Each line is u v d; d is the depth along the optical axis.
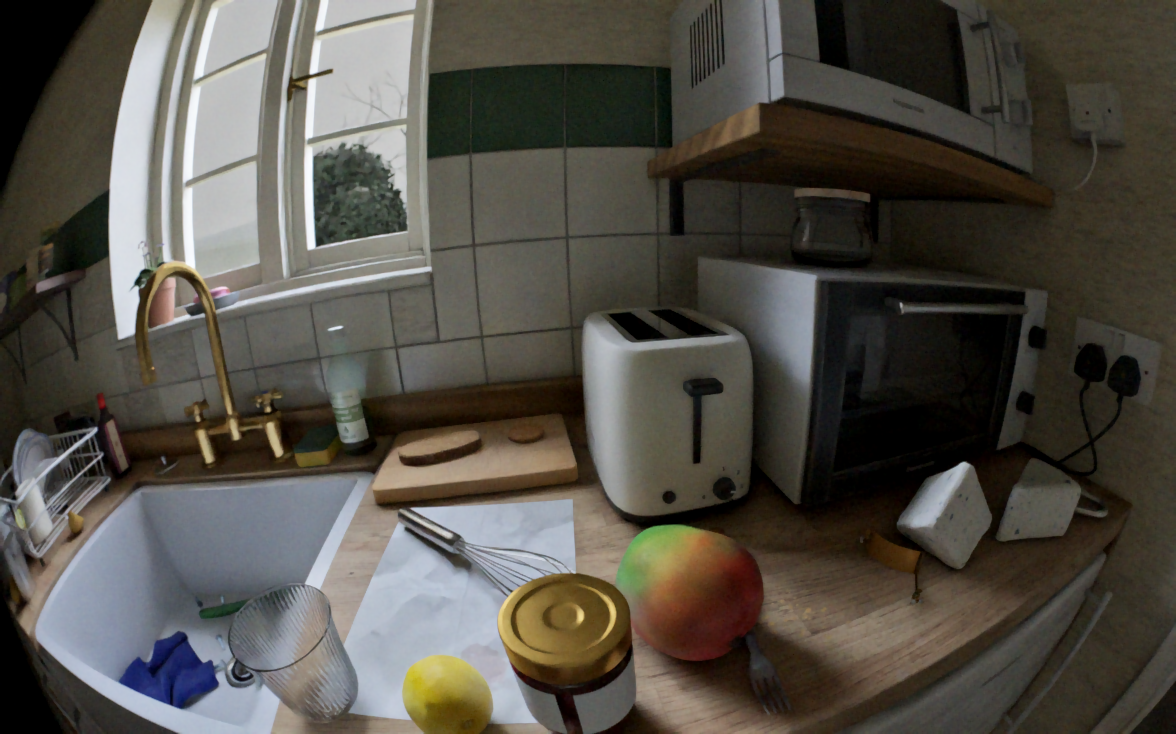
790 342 0.462
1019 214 0.564
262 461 0.585
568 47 0.609
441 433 0.659
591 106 0.656
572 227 0.717
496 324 0.733
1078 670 0.443
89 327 0.419
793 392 0.467
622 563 0.334
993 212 0.616
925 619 0.323
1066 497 0.366
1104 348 0.429
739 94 0.445
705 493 0.483
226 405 0.538
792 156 0.472
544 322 0.755
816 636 0.326
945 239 0.741
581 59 0.622
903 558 0.384
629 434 0.449
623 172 0.708
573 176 0.689
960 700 0.340
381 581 0.375
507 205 0.676
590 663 0.202
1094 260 0.444
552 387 0.764
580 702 0.210
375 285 0.635
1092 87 0.327
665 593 0.285
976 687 0.344
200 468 0.537
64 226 0.295
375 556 0.410
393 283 0.643
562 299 0.751
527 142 0.650
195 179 0.599
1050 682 0.424
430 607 0.352
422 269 0.735
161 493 0.463
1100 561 0.396
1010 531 0.393
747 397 0.472
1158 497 0.356
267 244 0.688
